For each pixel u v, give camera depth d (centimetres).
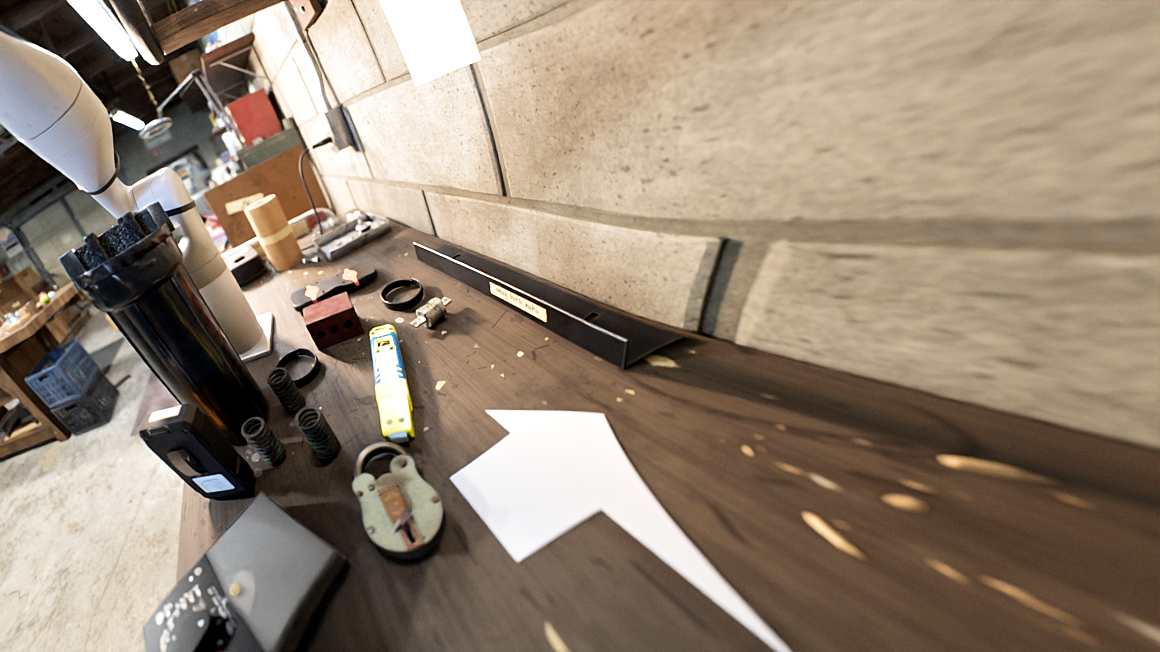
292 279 72.7
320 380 40.2
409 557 17.7
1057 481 15.1
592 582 14.1
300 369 44.0
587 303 28.0
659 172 19.1
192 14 51.9
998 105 13.6
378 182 74.8
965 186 14.3
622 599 13.7
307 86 86.0
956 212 14.6
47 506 135.0
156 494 121.9
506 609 14.3
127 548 99.6
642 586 13.8
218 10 52.4
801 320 18.0
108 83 273.6
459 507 19.5
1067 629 13.1
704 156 17.2
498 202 39.3
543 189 30.3
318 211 97.4
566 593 14.1
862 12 13.8
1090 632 13.1
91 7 138.2
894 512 14.6
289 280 72.9
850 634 12.9
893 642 12.9
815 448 16.0
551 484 17.5
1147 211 13.6
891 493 14.9
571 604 13.9
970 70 13.5
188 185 571.8
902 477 15.2
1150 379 15.1
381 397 31.3
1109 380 15.4
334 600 17.5
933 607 13.3
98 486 138.0
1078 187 13.7
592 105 21.1
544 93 24.7
